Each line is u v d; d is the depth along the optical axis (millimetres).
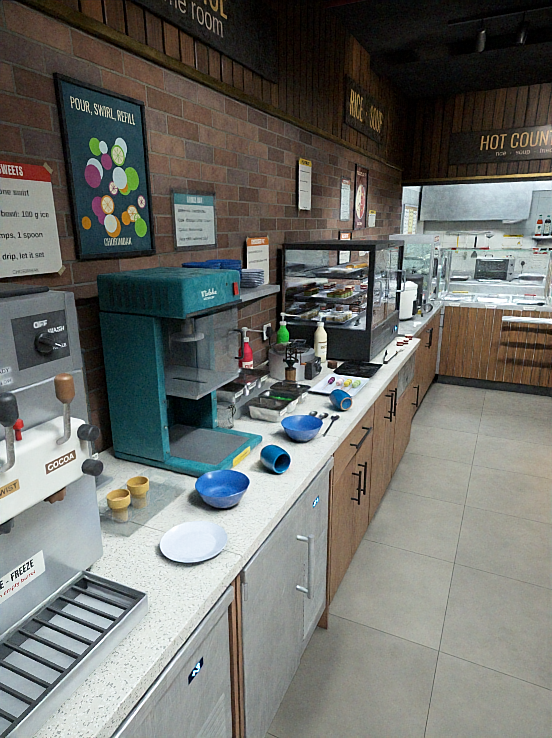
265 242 2782
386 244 2922
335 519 2081
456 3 3183
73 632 1004
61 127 1509
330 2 3033
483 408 4714
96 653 924
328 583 2097
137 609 1021
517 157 5267
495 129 5286
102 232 1703
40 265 1475
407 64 4062
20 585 981
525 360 5026
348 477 2199
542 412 4614
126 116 1744
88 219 1641
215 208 2329
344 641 2102
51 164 1500
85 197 1620
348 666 1987
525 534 2819
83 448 992
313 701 1845
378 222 5095
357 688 1895
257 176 2661
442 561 2593
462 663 2003
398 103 5168
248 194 2596
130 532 1331
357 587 2408
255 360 2898
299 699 1853
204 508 1440
